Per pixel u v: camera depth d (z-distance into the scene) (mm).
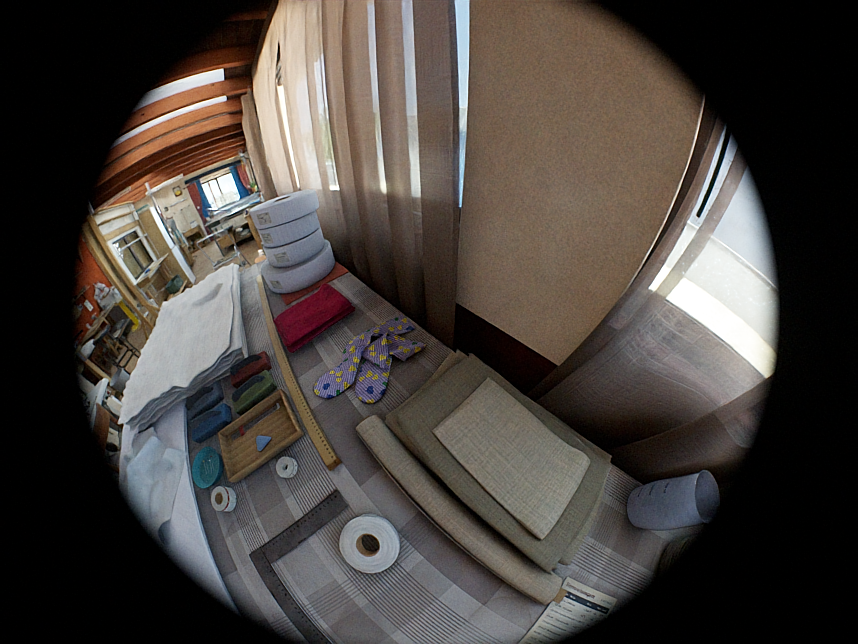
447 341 592
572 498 205
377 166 470
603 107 120
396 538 205
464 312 609
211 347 418
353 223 659
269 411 362
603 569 115
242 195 4756
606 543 151
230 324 474
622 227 185
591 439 378
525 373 537
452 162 284
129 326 1636
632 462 257
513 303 398
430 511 236
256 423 335
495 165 273
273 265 666
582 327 301
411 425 324
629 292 212
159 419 256
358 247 727
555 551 148
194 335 467
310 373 457
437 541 214
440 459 280
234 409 332
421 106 268
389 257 632
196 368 364
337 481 283
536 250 304
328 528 217
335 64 293
